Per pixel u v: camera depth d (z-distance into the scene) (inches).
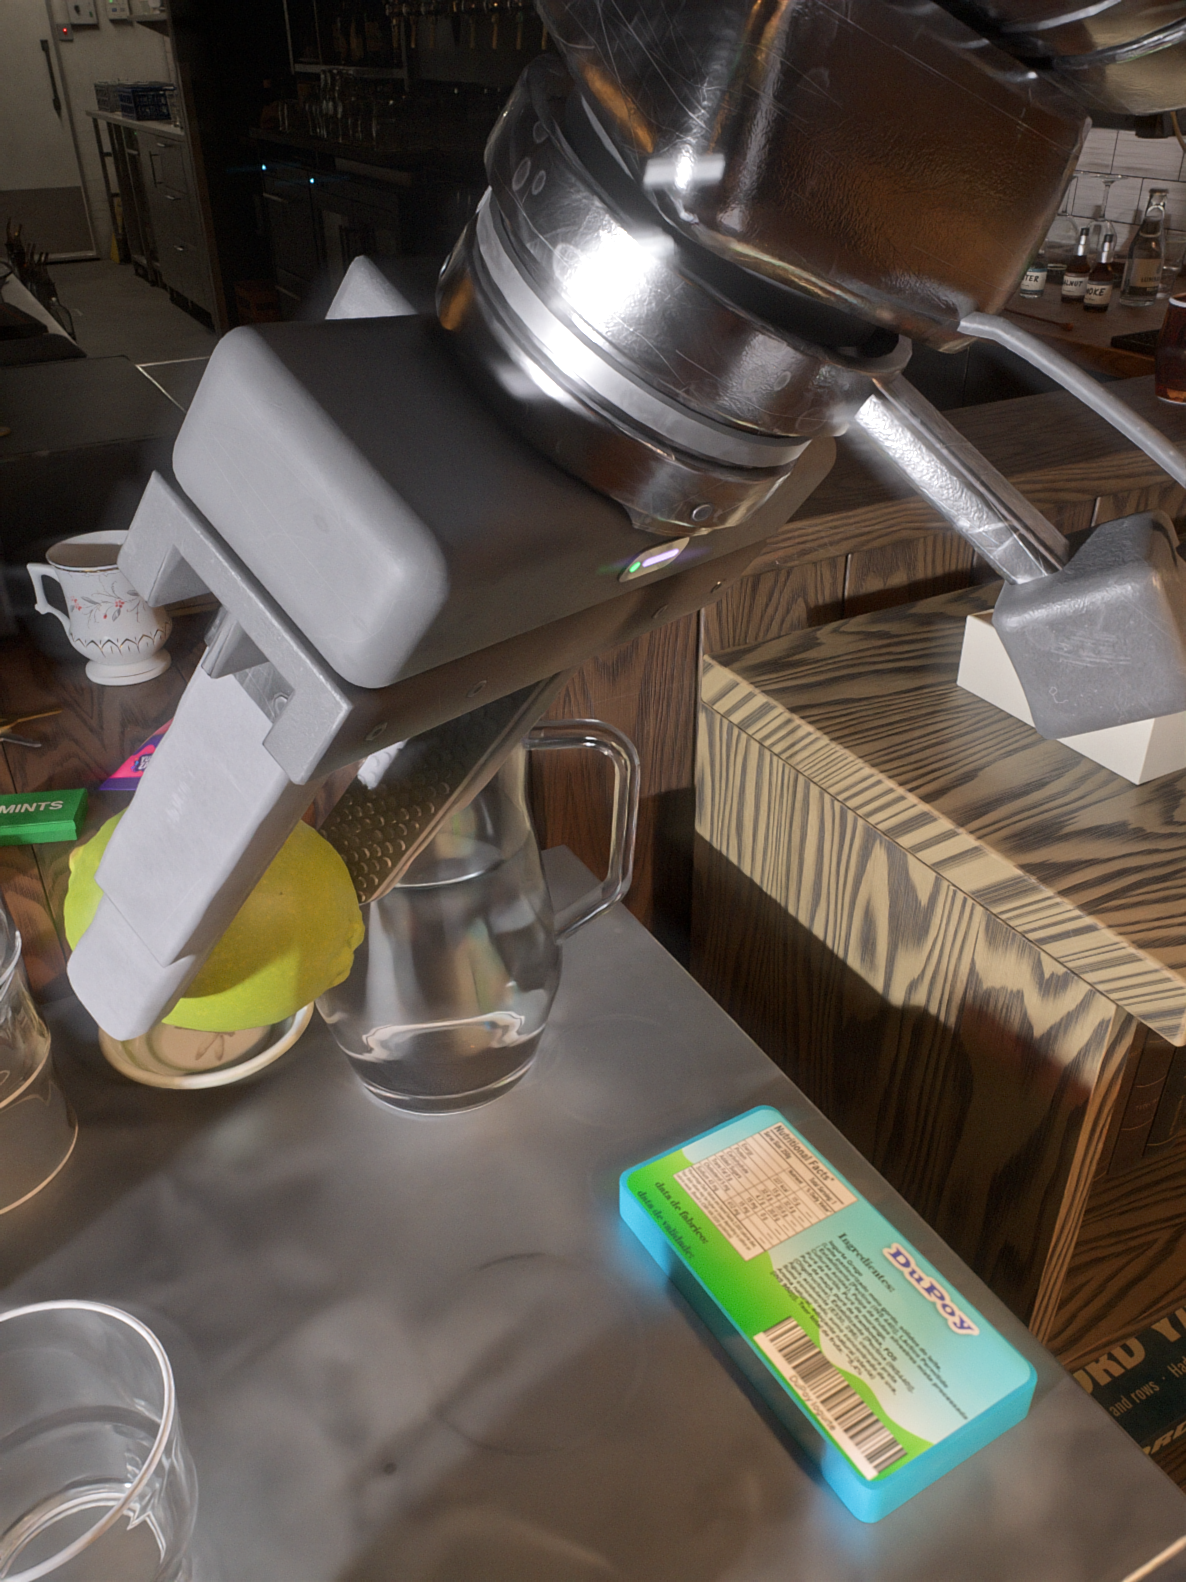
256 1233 19.64
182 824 9.08
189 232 246.68
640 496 7.29
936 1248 19.25
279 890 11.74
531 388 7.01
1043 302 79.87
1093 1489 16.07
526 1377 17.49
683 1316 18.29
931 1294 17.71
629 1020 23.75
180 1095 22.20
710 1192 19.30
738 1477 16.25
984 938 22.23
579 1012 23.96
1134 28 5.85
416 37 146.56
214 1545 15.59
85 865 11.74
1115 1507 15.87
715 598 10.93
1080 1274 28.99
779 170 5.84
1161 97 6.43
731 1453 16.53
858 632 29.26
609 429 6.99
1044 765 23.94
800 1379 16.62
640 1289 18.69
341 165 175.15
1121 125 69.08
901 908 24.17
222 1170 20.73
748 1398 17.19
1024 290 81.01
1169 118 67.44
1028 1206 23.09
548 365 6.94
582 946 25.68
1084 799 22.88
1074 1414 16.94
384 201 157.85
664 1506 15.94
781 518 10.08
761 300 6.58
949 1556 15.39
